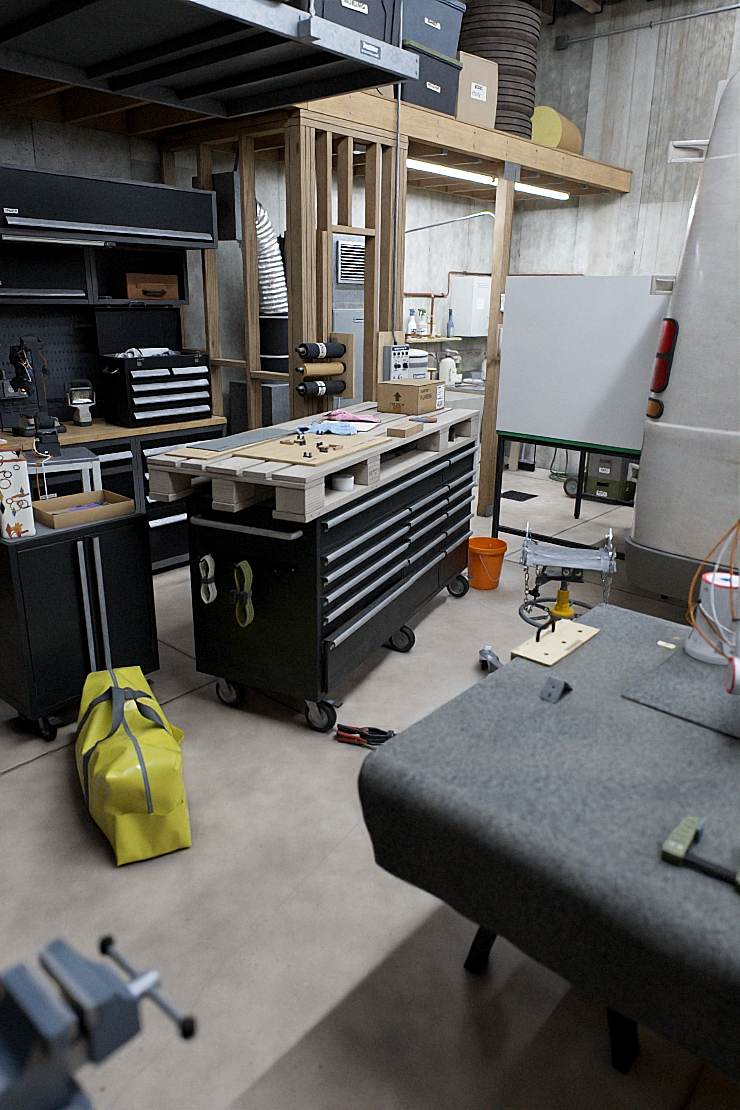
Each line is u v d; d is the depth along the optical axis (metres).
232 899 2.282
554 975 2.045
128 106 3.944
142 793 2.370
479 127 5.148
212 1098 1.717
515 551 5.467
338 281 5.450
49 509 3.140
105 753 2.459
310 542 2.850
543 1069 1.795
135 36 2.717
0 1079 0.694
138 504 4.616
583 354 4.599
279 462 2.882
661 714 1.787
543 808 1.450
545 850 1.346
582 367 4.622
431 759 1.598
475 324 7.361
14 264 4.095
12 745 3.034
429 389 4.136
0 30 2.665
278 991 1.984
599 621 2.298
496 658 3.610
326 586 2.965
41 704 2.978
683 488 3.320
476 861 1.429
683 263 3.209
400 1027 1.892
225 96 3.523
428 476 3.796
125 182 4.119
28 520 2.812
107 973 0.804
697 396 3.209
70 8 2.373
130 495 4.563
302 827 2.596
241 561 3.013
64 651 3.006
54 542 2.884
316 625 2.945
